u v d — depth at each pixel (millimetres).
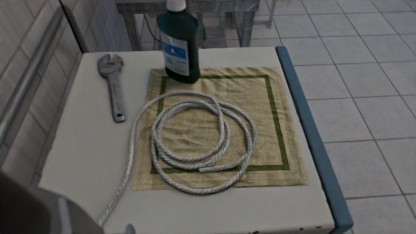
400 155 1373
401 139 1435
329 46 1919
